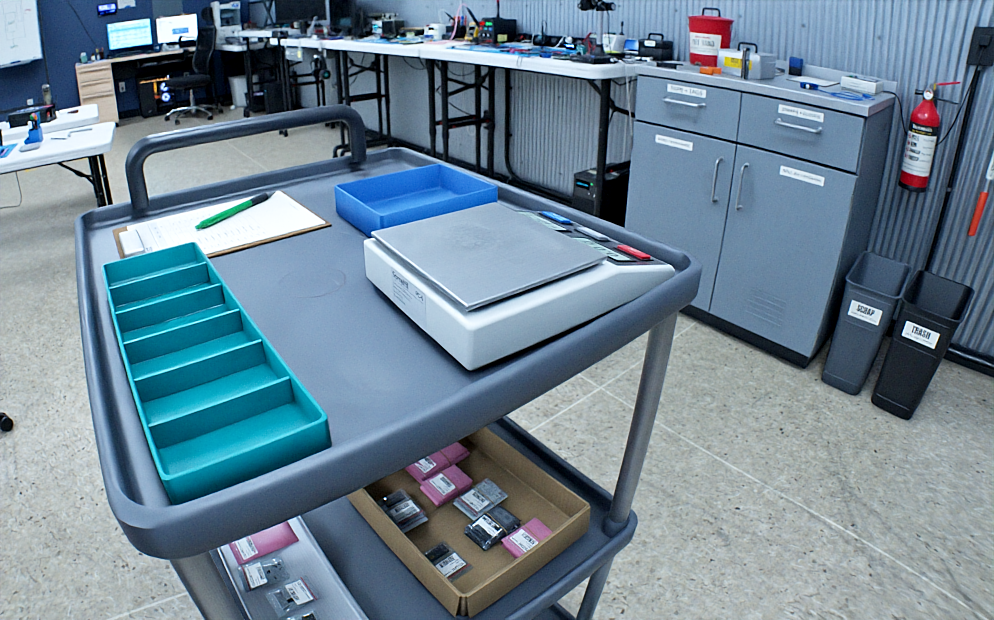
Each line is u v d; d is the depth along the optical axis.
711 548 1.016
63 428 1.399
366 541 0.614
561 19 2.799
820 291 1.449
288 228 0.623
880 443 1.191
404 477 0.716
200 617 0.892
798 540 0.973
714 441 1.350
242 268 0.537
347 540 0.615
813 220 1.439
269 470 0.283
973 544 0.886
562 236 0.461
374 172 0.835
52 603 0.862
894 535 0.923
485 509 0.651
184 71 6.718
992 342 1.347
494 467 0.729
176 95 6.741
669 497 1.188
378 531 0.616
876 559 0.880
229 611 0.281
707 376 1.627
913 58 1.439
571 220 0.605
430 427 0.309
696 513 1.124
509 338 0.376
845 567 0.878
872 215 1.622
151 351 0.381
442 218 0.507
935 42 1.361
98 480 1.227
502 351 0.377
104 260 0.553
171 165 4.198
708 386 1.579
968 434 1.153
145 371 0.368
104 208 0.650
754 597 0.865
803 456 1.224
